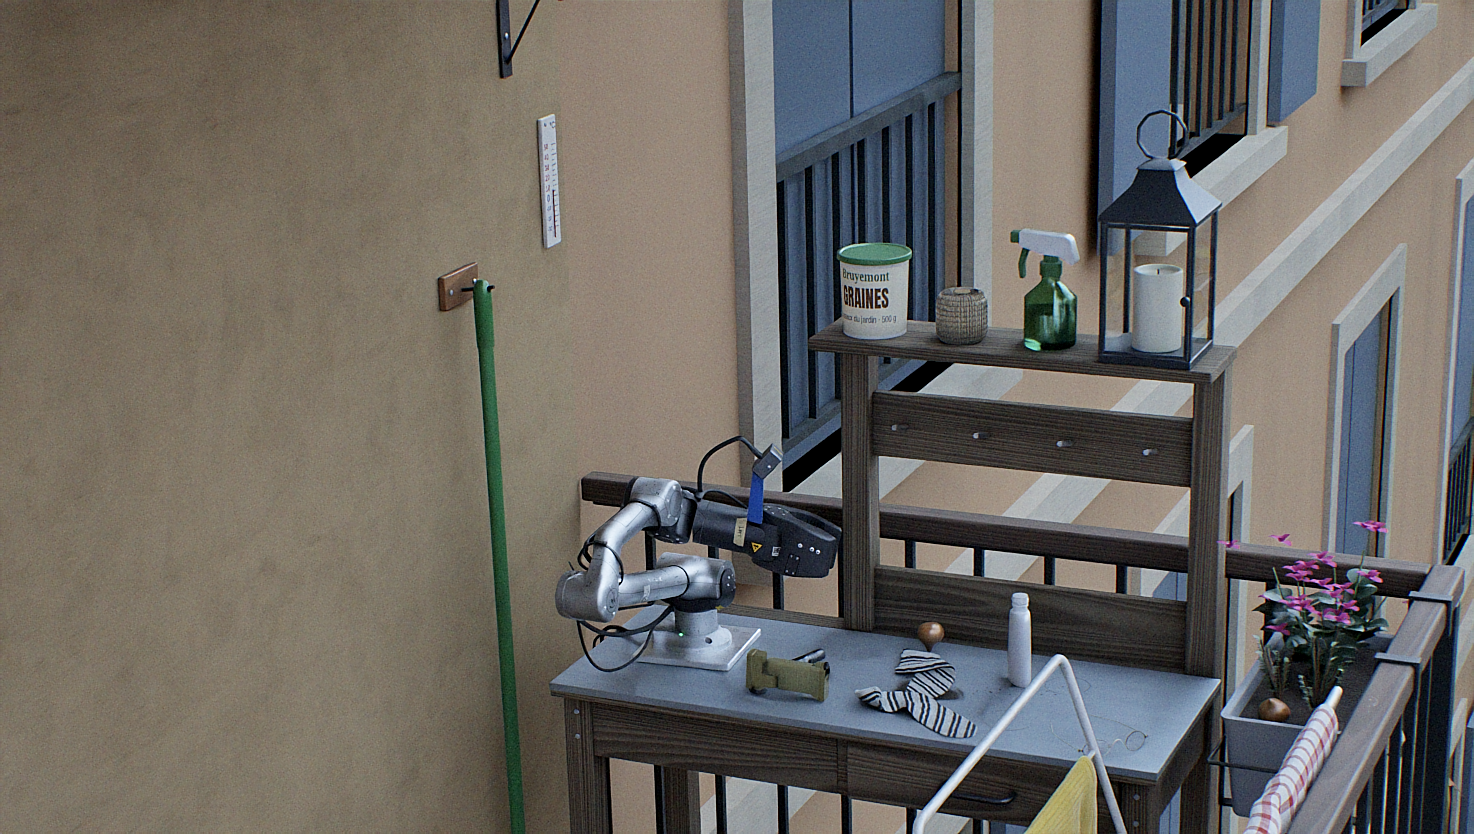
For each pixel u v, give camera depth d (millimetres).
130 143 3137
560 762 4376
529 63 4013
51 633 3103
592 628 3816
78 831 3193
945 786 3106
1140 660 3931
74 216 3056
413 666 3893
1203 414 3751
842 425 4000
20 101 2947
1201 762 3922
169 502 3289
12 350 2982
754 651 3866
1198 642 3864
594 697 3920
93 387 3124
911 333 3872
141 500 3235
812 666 3835
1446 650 3772
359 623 3739
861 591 4075
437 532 3914
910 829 4280
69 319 3069
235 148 3334
